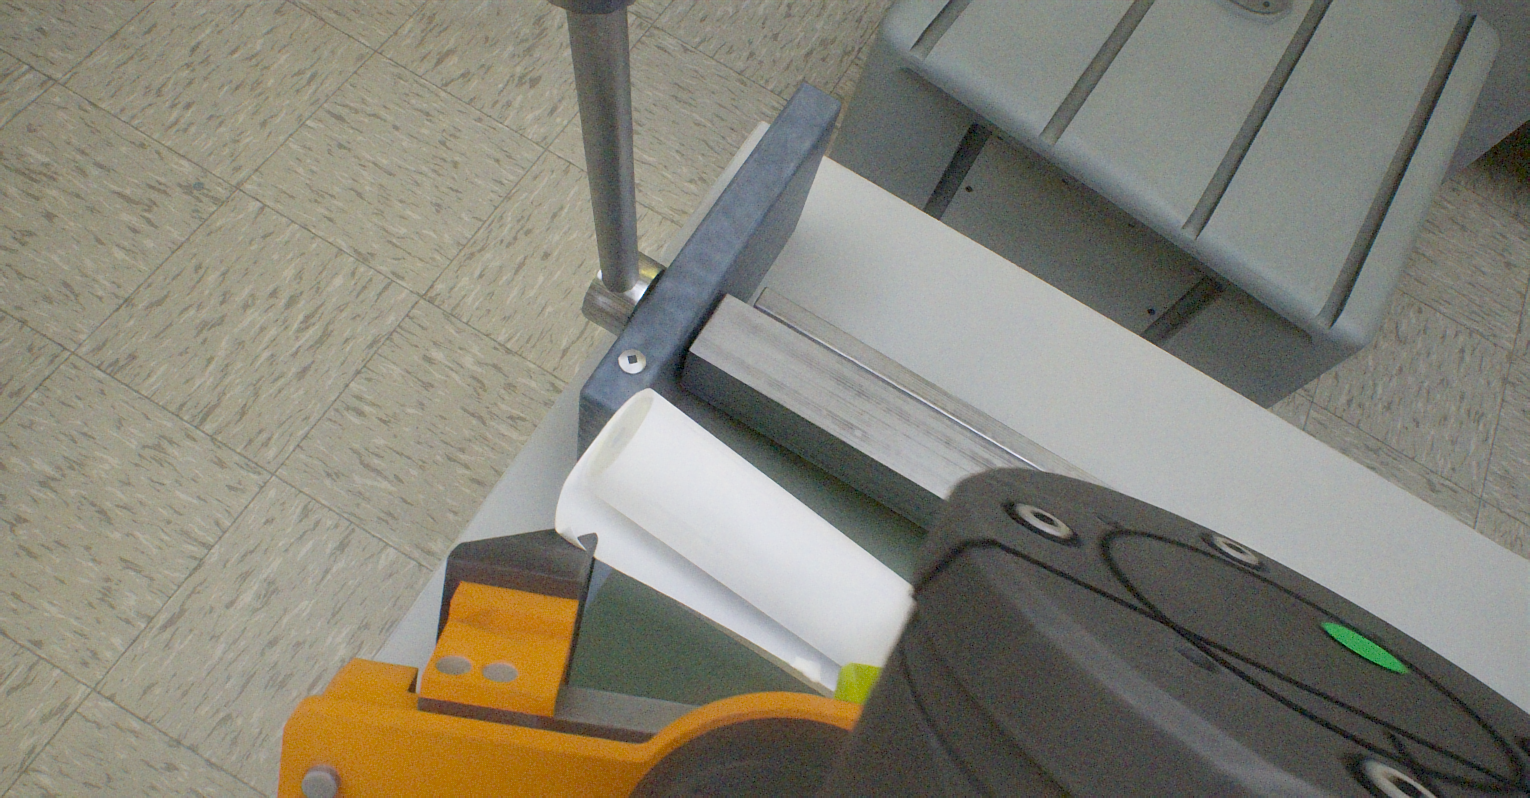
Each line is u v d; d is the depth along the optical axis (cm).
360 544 129.8
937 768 7.1
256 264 141.6
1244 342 109.3
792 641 27.9
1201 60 109.6
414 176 151.4
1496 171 194.3
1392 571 51.0
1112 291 120.3
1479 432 169.5
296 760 16.7
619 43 23.6
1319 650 8.0
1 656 117.7
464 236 149.1
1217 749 5.6
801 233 52.3
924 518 40.3
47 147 142.6
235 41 154.7
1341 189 106.1
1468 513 162.8
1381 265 103.1
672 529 24.5
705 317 40.0
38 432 127.8
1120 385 52.3
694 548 24.8
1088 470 50.1
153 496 127.4
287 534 128.7
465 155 154.3
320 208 146.7
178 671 120.4
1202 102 107.2
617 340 37.2
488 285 146.8
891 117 112.9
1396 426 166.8
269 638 123.6
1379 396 168.5
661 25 170.7
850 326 50.7
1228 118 107.0
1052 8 108.5
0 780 113.0
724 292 41.0
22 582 121.0
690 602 25.6
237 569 126.0
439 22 162.8
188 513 127.4
